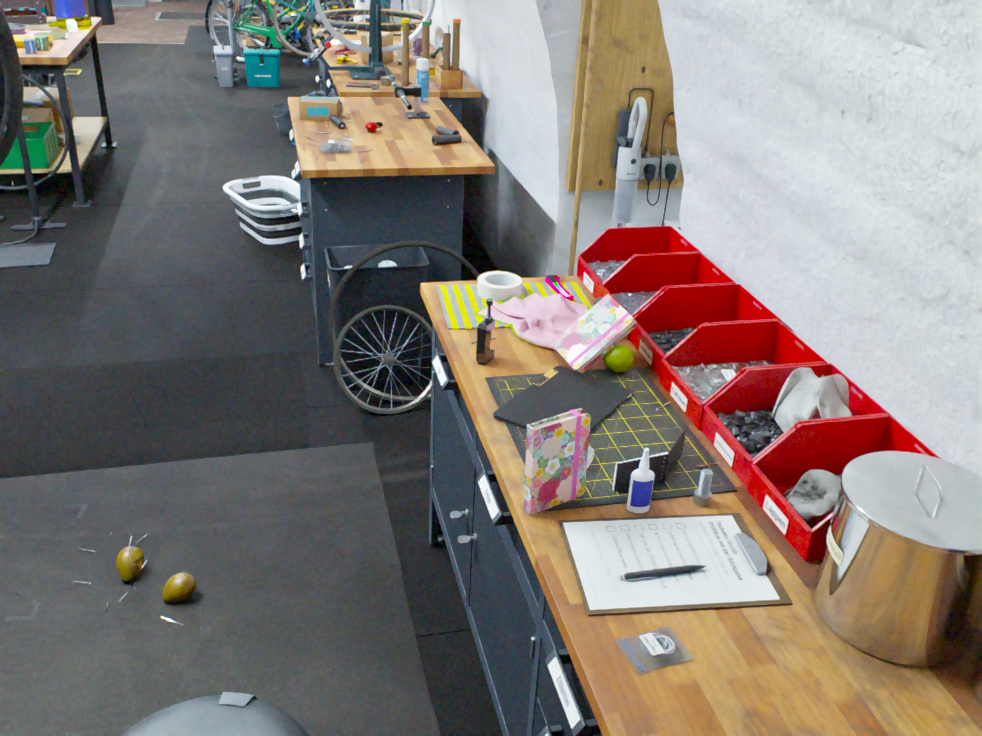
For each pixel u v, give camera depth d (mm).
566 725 1499
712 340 1997
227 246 4908
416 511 2957
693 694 1249
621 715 1212
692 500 1642
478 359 2051
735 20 1859
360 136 3753
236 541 2779
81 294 4291
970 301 1425
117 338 3918
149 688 2274
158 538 2775
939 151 1367
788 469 1669
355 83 4622
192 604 2536
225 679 2310
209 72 8882
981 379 1454
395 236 3591
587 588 1420
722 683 1269
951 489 1317
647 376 2039
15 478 3009
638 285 2362
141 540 2763
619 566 1469
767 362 2041
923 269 1514
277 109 6856
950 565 1223
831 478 1606
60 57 4917
